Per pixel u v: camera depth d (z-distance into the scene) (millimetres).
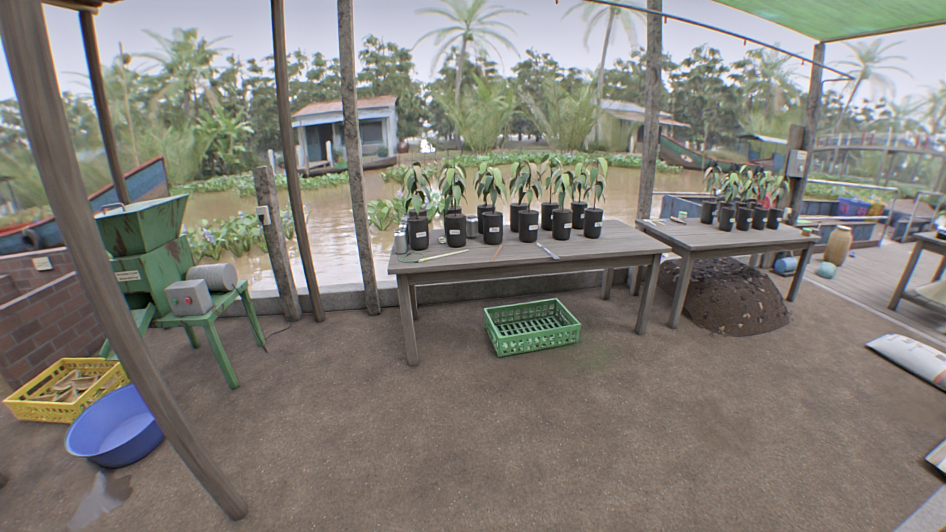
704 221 2211
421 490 1085
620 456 1176
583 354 1833
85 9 1168
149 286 1274
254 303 2229
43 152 401
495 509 1010
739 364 1597
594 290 2576
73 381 1283
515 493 1068
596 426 1339
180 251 1522
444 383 1655
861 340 1605
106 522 753
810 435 1069
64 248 1700
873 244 3459
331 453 1220
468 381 1667
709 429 1226
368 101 20432
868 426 1023
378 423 1394
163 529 790
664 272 2439
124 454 951
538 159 14079
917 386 1148
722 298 1964
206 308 1403
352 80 1713
